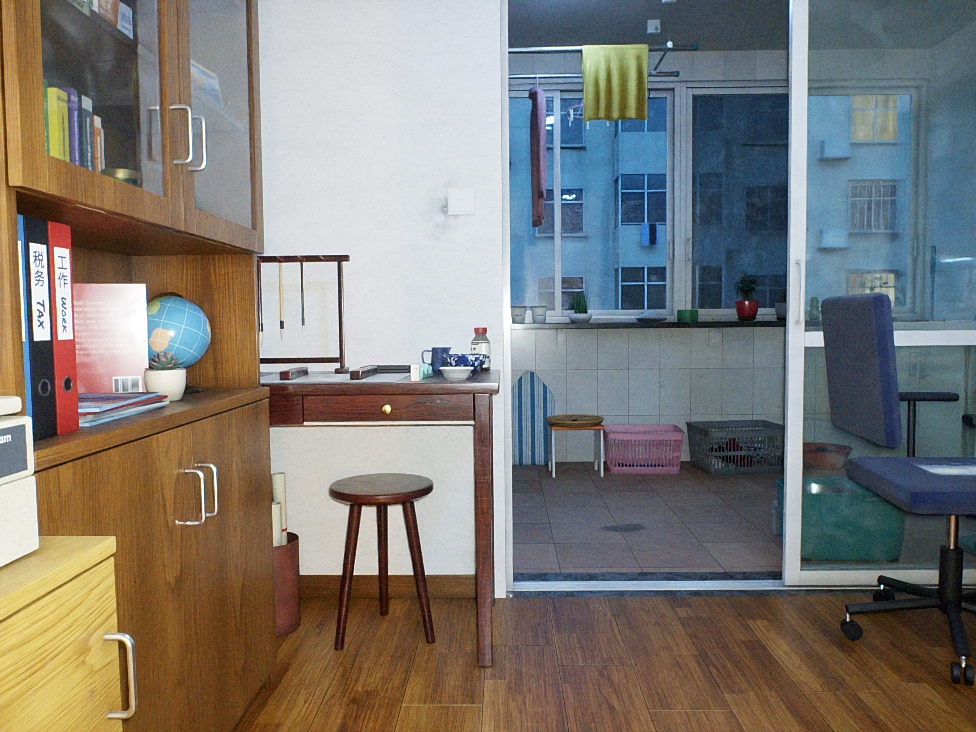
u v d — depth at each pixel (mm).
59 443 951
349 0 2304
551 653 2001
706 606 2317
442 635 2125
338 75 2320
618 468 4353
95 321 1465
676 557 2801
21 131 873
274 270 2363
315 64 2319
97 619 837
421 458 2391
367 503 1967
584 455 4734
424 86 2316
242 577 1597
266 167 2343
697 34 4291
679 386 4693
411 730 1628
